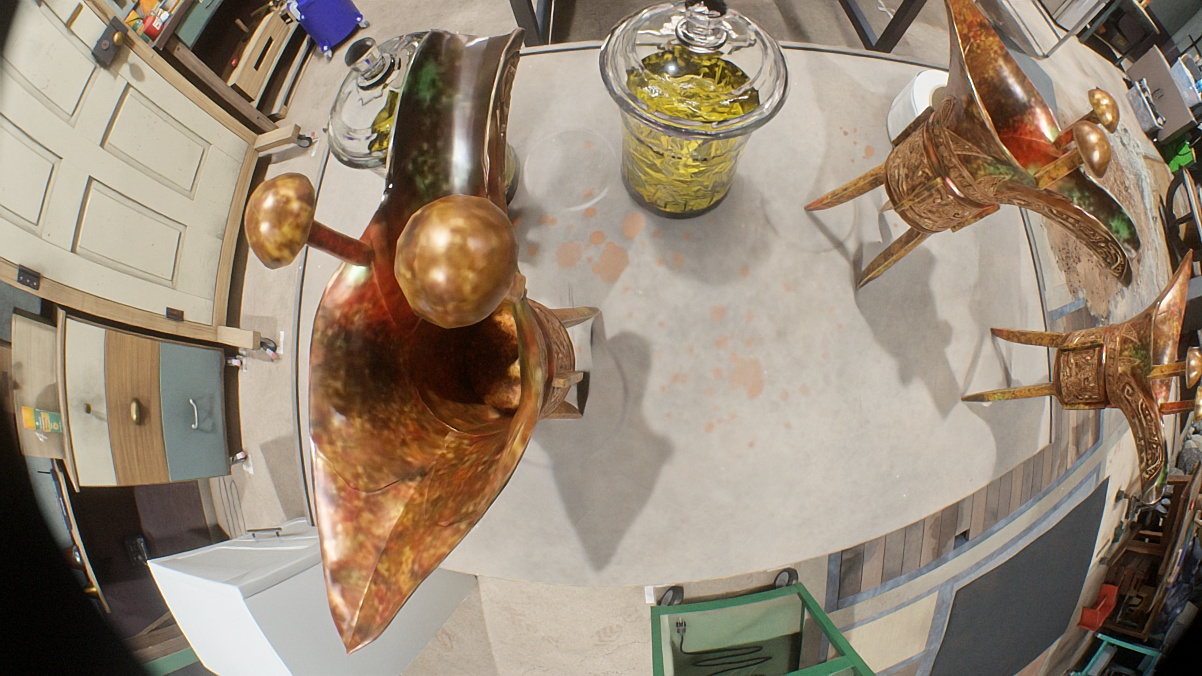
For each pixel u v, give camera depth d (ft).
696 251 0.861
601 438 0.728
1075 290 3.601
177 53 1.860
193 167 2.454
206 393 2.271
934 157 0.459
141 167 1.571
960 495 0.648
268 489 2.548
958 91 0.377
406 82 0.254
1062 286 3.632
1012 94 0.395
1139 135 5.196
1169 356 0.225
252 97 3.544
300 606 0.803
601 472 0.704
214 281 2.801
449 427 0.338
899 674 1.862
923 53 4.866
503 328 0.507
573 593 2.599
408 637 1.330
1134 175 4.449
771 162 0.938
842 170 0.938
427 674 1.900
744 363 0.784
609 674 2.193
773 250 0.865
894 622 2.275
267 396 2.991
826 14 4.977
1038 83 5.006
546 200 0.894
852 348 0.792
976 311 0.816
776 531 0.656
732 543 0.649
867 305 0.825
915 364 0.776
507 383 0.485
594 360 0.781
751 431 0.736
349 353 0.271
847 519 0.656
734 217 0.889
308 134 3.954
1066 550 2.070
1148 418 0.186
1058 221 0.313
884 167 0.603
